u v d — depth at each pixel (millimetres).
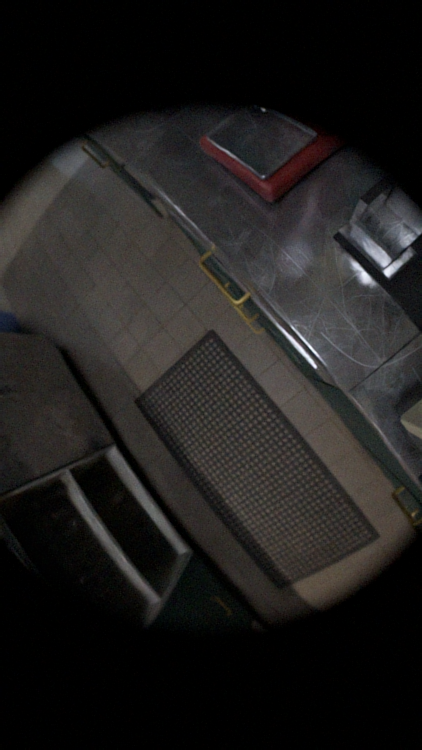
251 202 384
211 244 419
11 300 1880
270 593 1267
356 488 1131
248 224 386
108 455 1437
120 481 1416
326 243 351
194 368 1372
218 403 1341
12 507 941
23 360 1258
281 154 321
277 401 1245
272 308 383
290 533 1225
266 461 1261
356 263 339
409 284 311
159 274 1435
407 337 320
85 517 1043
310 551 1193
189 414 1387
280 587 1244
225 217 398
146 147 444
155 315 1448
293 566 1228
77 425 1280
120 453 1422
